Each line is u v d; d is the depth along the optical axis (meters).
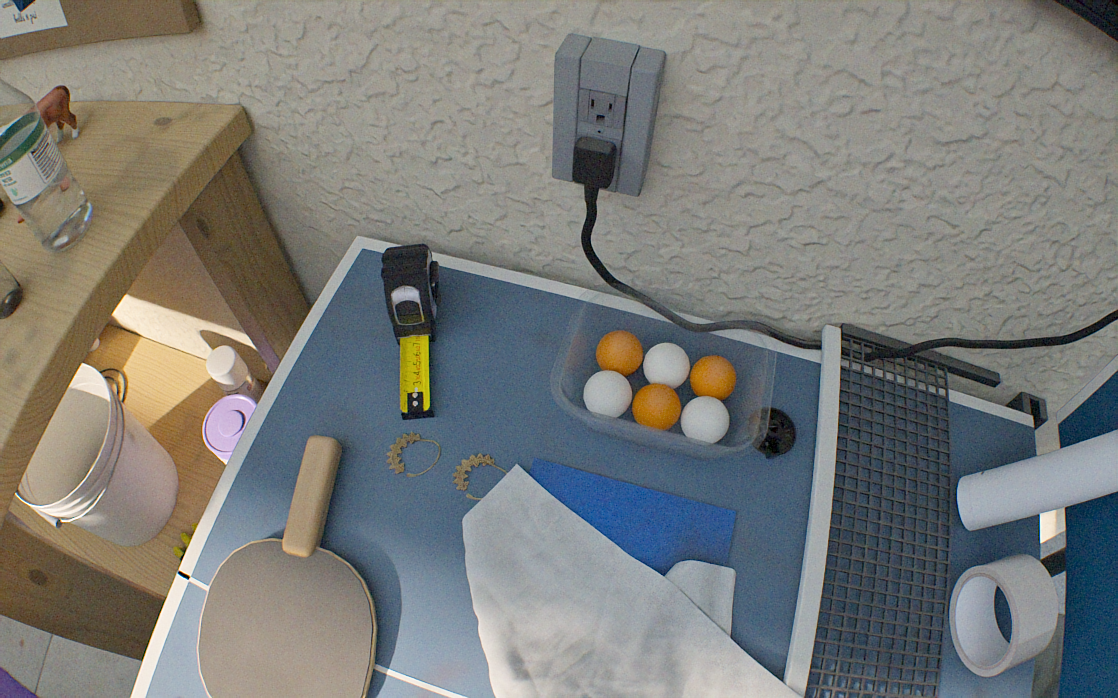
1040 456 0.406
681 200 0.507
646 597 0.431
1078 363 0.486
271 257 0.700
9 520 0.365
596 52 0.386
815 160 0.429
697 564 0.444
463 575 0.449
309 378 0.533
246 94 0.525
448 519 0.472
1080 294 0.421
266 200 0.665
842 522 0.465
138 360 1.179
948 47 0.312
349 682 0.391
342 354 0.547
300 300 0.795
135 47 0.489
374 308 0.575
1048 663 1.037
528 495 0.479
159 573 0.944
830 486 0.477
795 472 0.499
